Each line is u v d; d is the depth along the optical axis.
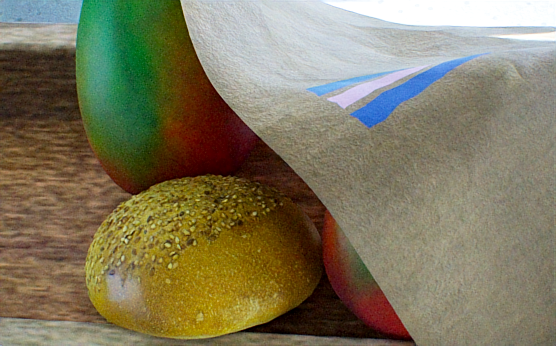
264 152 0.477
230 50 0.396
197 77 0.414
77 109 0.495
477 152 0.351
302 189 0.463
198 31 0.395
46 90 0.495
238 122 0.429
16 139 0.493
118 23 0.407
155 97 0.411
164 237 0.383
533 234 0.356
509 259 0.357
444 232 0.353
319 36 0.440
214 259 0.377
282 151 0.357
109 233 0.398
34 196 0.472
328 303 0.427
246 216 0.388
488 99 0.353
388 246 0.350
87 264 0.406
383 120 0.356
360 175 0.349
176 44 0.409
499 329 0.362
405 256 0.352
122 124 0.417
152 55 0.408
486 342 0.362
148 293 0.379
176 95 0.412
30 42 0.491
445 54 0.440
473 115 0.352
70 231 0.458
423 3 0.570
